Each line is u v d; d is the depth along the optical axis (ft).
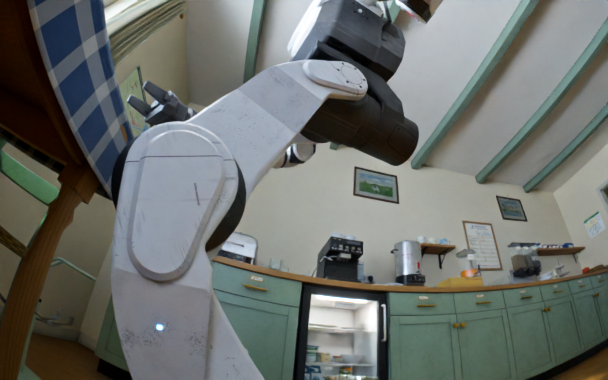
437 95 8.524
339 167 9.304
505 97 8.494
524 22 6.338
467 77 8.033
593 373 2.906
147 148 0.641
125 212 0.521
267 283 4.286
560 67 7.573
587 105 8.583
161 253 0.507
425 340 4.310
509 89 8.269
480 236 9.048
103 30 0.899
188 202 0.634
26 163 2.071
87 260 3.615
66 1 0.613
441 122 9.174
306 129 1.720
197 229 0.606
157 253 0.500
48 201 1.166
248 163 1.015
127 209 0.529
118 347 2.298
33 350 1.010
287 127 1.262
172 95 1.672
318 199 8.126
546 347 4.540
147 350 0.394
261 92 1.259
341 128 1.706
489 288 5.529
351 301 4.647
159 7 4.549
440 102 8.709
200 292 0.533
